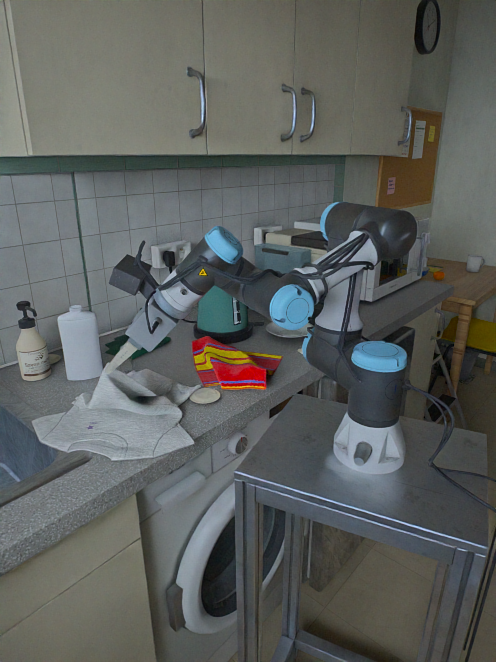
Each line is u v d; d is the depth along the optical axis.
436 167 3.051
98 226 1.284
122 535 0.846
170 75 0.974
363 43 1.489
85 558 0.791
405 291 1.819
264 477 0.774
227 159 1.601
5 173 1.075
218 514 1.060
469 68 2.789
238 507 0.814
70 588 0.782
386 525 0.690
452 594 0.680
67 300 1.267
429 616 1.049
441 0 2.543
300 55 1.271
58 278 1.231
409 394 1.918
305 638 1.285
